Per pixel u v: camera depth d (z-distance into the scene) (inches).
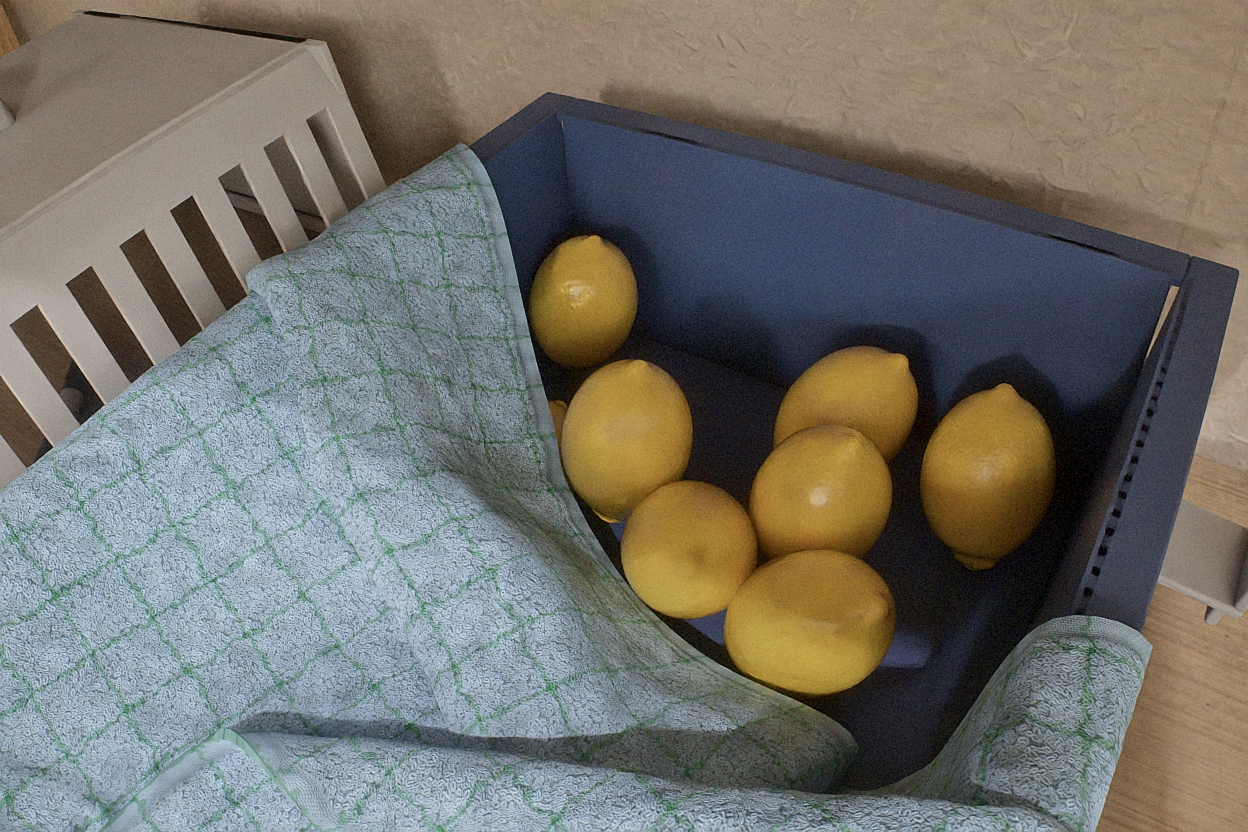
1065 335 15.55
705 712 12.14
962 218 15.43
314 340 14.18
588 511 17.89
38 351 23.83
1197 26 14.34
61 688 11.89
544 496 15.87
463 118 25.72
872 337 17.86
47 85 21.05
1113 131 16.32
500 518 13.70
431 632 12.52
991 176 18.31
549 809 9.75
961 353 16.94
